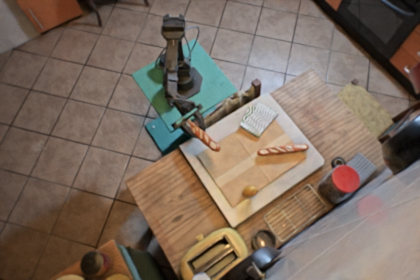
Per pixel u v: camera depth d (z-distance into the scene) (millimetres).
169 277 2062
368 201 798
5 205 2248
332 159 1550
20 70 2689
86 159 2378
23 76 2666
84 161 2372
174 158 1556
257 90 1676
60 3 2653
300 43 2787
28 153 2399
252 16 2907
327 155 1558
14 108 2548
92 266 1173
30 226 2191
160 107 1719
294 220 1439
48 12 2655
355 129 1612
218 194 1456
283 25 2864
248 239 1408
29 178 2323
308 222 1435
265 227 1427
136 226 2188
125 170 2345
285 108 1660
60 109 2543
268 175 1485
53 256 2115
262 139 1555
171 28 1370
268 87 2614
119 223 2196
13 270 2082
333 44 2780
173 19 1387
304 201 1472
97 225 2191
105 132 2463
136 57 2736
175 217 1446
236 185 1467
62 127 2481
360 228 512
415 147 924
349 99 2067
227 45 2781
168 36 1356
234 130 1580
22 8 2505
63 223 2198
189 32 2838
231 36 2819
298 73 2665
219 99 1736
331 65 2695
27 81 2646
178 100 1199
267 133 1568
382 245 329
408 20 2178
